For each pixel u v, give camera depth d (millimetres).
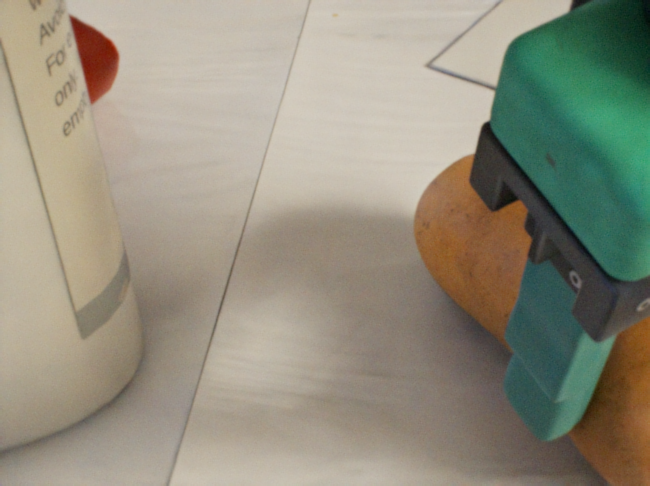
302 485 456
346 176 560
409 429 468
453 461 457
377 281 518
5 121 412
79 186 440
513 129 327
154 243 544
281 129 582
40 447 479
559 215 329
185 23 645
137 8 658
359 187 555
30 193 427
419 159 563
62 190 434
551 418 405
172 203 559
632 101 310
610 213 308
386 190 552
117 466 469
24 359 454
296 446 468
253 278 523
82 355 465
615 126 307
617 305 324
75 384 468
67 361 462
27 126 417
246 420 476
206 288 521
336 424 473
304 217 545
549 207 330
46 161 426
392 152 568
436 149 566
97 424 483
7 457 477
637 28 320
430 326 500
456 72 597
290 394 483
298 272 524
